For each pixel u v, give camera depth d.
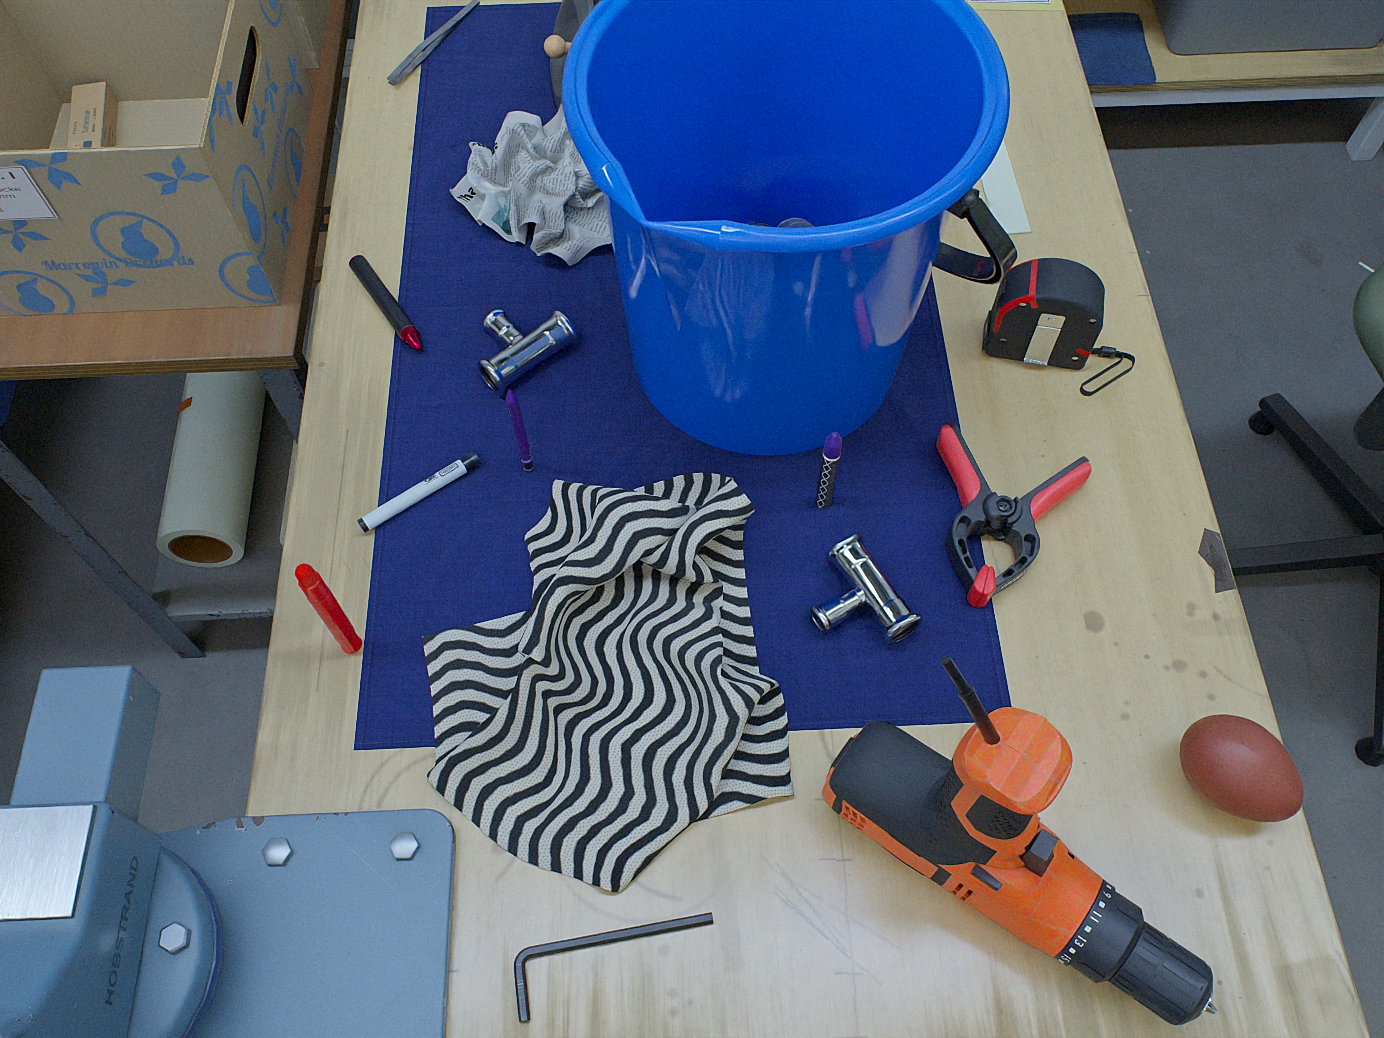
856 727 0.796
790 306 0.730
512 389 0.934
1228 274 2.081
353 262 0.982
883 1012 0.711
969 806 0.623
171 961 0.663
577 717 0.798
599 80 0.758
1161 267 2.090
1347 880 1.574
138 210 1.015
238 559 1.640
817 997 0.715
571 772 0.773
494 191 1.005
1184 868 0.751
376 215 1.026
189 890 0.683
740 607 0.839
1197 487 0.887
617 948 0.730
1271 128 2.255
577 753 0.781
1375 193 2.172
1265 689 0.809
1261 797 0.725
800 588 0.847
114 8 1.166
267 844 0.744
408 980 0.710
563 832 0.755
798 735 0.795
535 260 0.998
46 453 1.918
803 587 0.847
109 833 0.629
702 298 0.742
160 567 1.658
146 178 0.984
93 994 0.605
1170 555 0.859
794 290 0.715
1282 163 2.210
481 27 1.141
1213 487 1.870
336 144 2.058
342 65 1.318
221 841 0.752
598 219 1.015
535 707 0.771
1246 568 1.722
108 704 0.683
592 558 0.804
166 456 1.914
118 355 1.104
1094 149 1.058
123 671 0.693
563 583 0.790
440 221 1.020
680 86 0.848
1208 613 0.836
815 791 0.776
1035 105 1.085
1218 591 0.844
